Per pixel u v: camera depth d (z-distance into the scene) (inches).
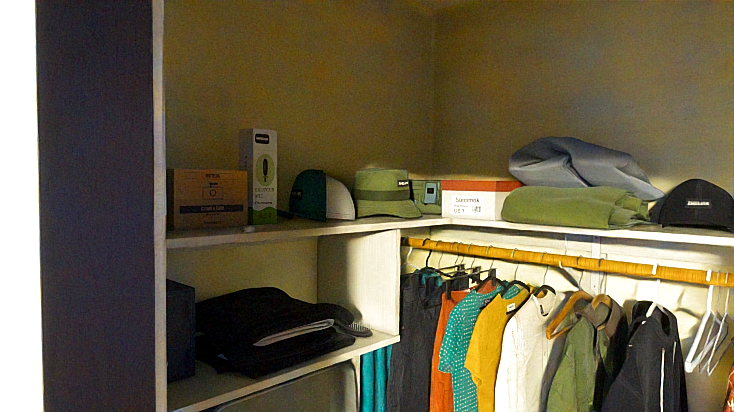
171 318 41.80
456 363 56.77
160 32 16.35
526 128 70.22
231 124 54.67
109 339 15.44
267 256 58.97
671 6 57.56
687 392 57.51
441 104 80.11
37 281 10.45
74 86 14.41
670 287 58.41
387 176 59.10
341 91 66.54
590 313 49.63
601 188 52.46
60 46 14.11
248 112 56.17
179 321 42.33
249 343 43.71
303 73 61.68
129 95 15.54
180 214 42.32
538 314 55.24
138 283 16.01
